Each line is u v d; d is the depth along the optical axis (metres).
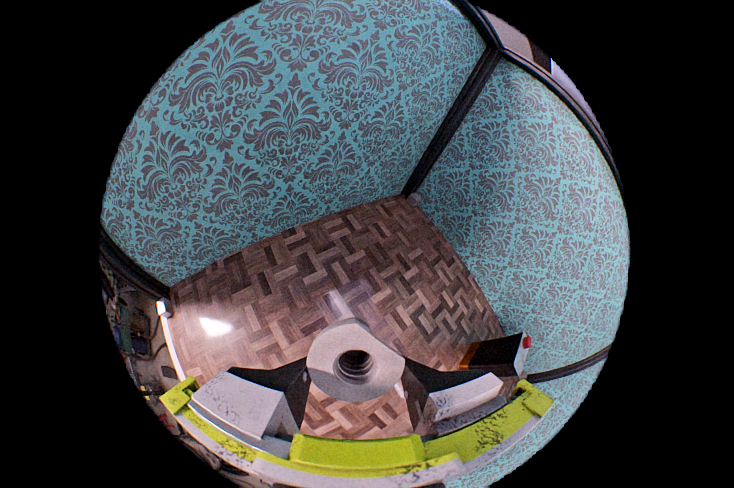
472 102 0.270
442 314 0.421
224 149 0.150
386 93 0.219
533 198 0.268
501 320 0.461
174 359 0.129
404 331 0.368
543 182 0.223
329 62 0.124
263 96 0.125
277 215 0.348
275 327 0.290
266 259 0.356
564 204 0.182
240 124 0.138
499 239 0.407
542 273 0.293
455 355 0.363
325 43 0.090
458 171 0.439
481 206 0.424
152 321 0.426
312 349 0.081
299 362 0.083
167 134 0.053
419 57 0.149
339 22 0.058
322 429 0.194
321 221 0.459
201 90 0.051
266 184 0.261
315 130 0.229
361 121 0.261
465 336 0.402
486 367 0.257
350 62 0.136
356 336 0.086
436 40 0.103
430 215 0.607
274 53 0.073
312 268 0.384
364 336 0.086
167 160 0.079
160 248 0.143
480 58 0.133
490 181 0.366
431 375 0.066
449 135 0.381
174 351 0.142
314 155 0.276
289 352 0.274
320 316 0.334
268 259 0.358
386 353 0.086
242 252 0.342
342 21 0.057
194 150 0.110
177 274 0.217
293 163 0.263
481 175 0.382
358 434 0.203
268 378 0.054
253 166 0.212
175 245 0.177
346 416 0.227
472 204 0.448
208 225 0.224
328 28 0.065
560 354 0.189
